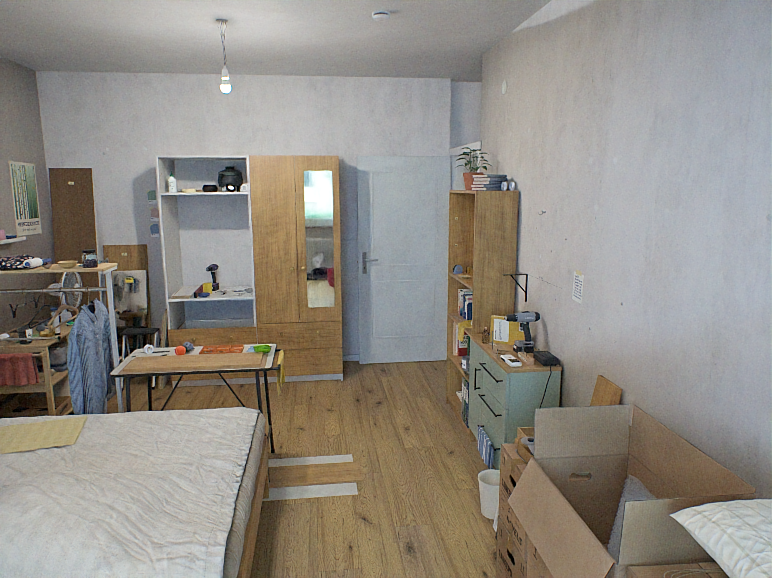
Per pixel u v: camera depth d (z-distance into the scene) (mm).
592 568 1557
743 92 1755
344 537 2875
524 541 2171
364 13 3339
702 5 1927
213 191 4796
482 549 2776
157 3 3139
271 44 4062
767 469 1701
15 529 1730
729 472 1600
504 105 3922
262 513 3089
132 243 5308
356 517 3048
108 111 5079
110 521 1858
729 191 1826
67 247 5179
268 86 5207
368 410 4495
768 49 1655
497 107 4070
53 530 1753
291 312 4991
